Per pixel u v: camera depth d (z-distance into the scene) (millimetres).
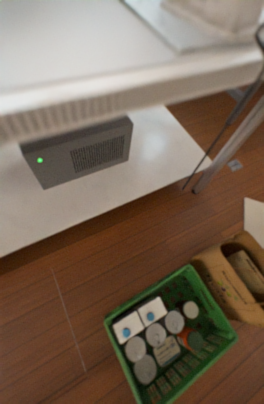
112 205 783
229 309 774
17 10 293
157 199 1098
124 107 273
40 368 696
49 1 322
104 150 754
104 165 838
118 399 683
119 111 271
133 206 1057
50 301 797
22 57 238
